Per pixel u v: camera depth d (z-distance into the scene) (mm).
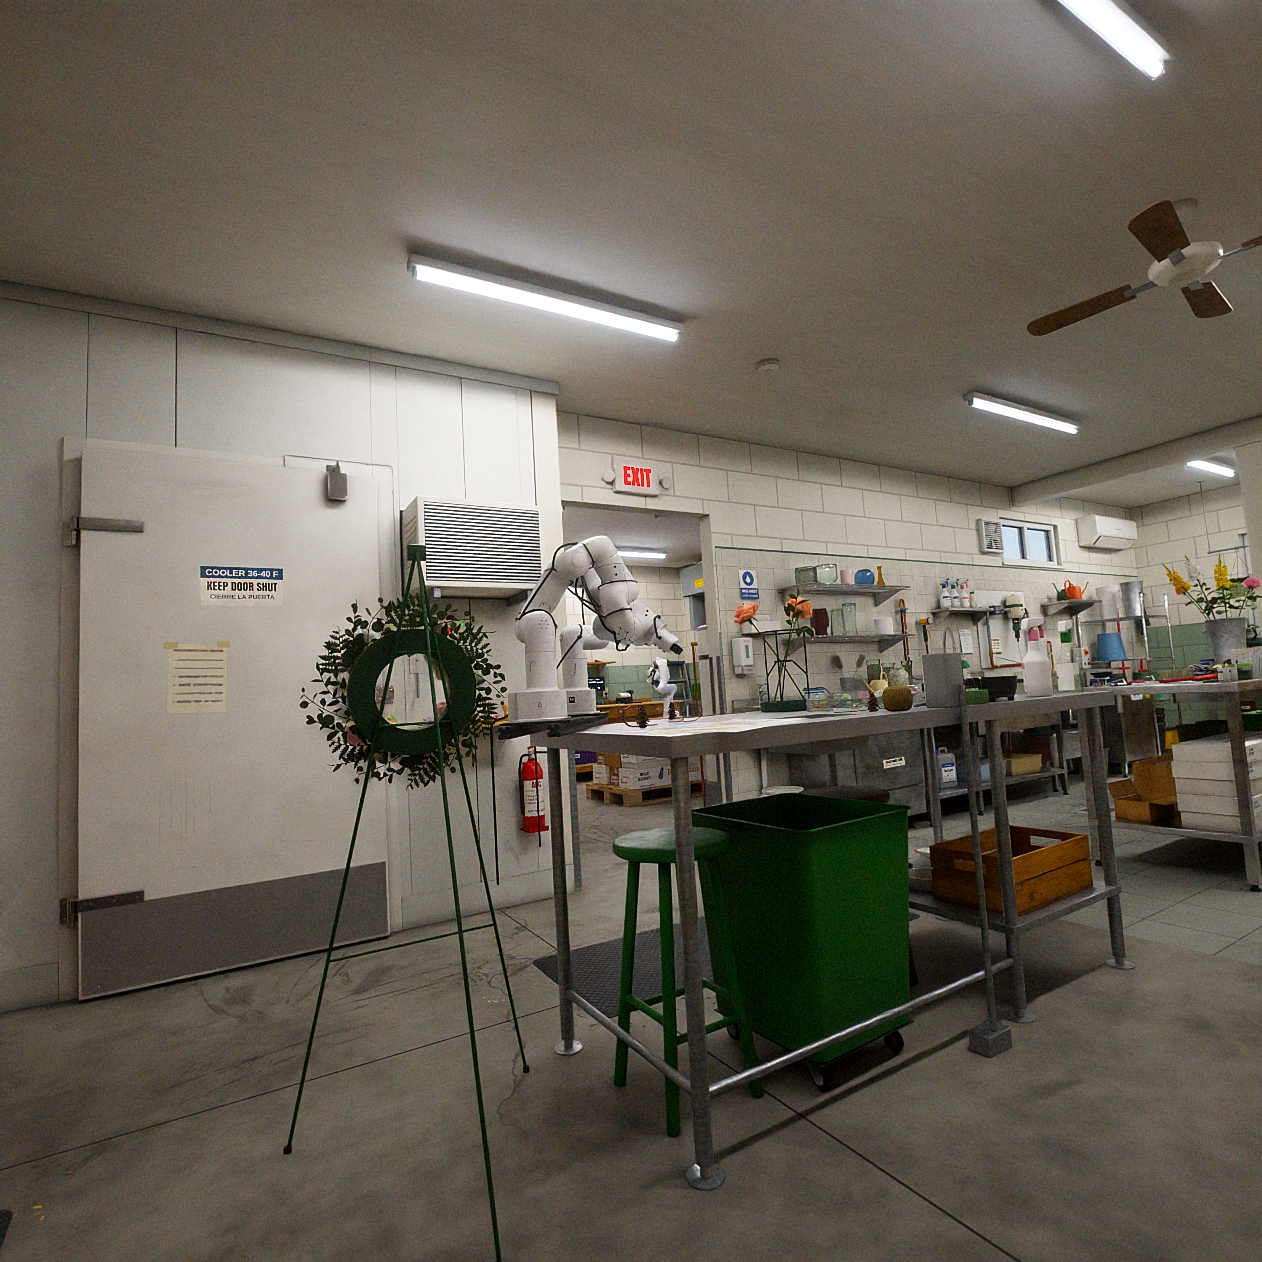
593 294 2977
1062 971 2253
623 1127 1586
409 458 3347
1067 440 5262
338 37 1750
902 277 2980
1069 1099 1578
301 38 1745
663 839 1757
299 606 2942
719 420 4477
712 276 2897
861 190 2429
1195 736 3759
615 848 1728
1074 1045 1804
